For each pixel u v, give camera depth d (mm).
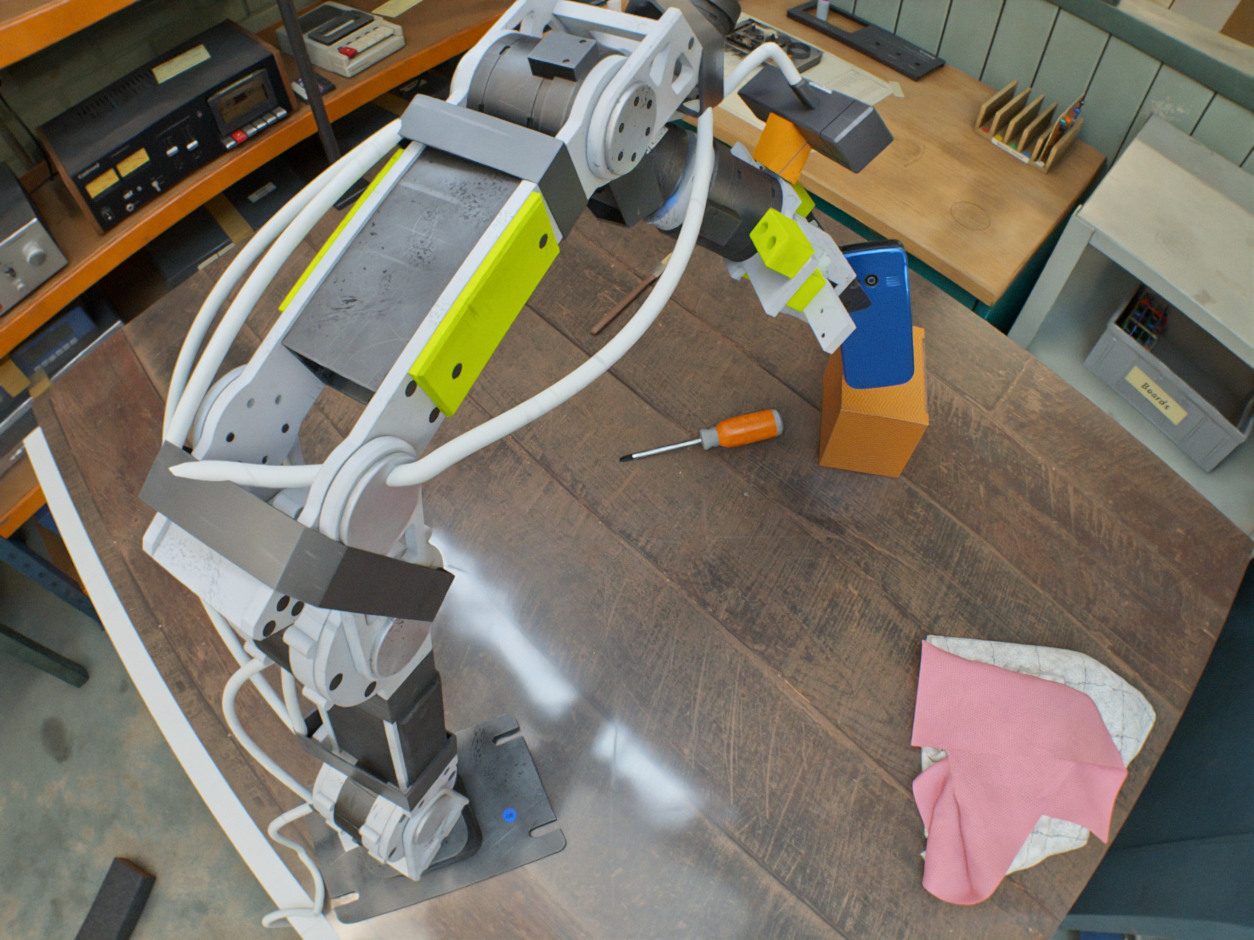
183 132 1079
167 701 652
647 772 628
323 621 283
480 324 276
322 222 976
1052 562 720
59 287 1040
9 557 1237
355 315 268
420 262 272
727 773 627
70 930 1211
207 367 252
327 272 275
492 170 283
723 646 685
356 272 274
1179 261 806
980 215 1012
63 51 1158
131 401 830
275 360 270
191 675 663
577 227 957
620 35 333
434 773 440
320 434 802
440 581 328
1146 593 698
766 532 742
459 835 532
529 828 594
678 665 677
